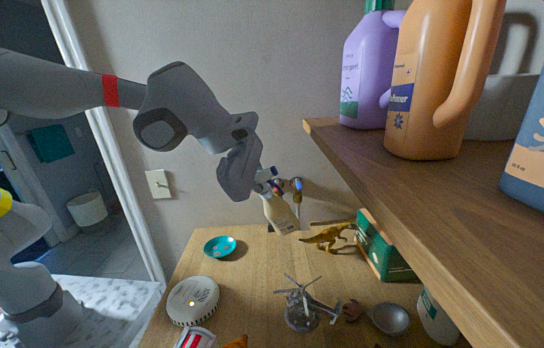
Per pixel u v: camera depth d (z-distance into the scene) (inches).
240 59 26.18
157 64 26.39
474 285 5.23
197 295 22.15
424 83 11.01
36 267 24.20
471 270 5.62
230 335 20.02
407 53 11.57
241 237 32.80
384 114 19.58
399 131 12.74
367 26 17.83
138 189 33.18
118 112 28.64
